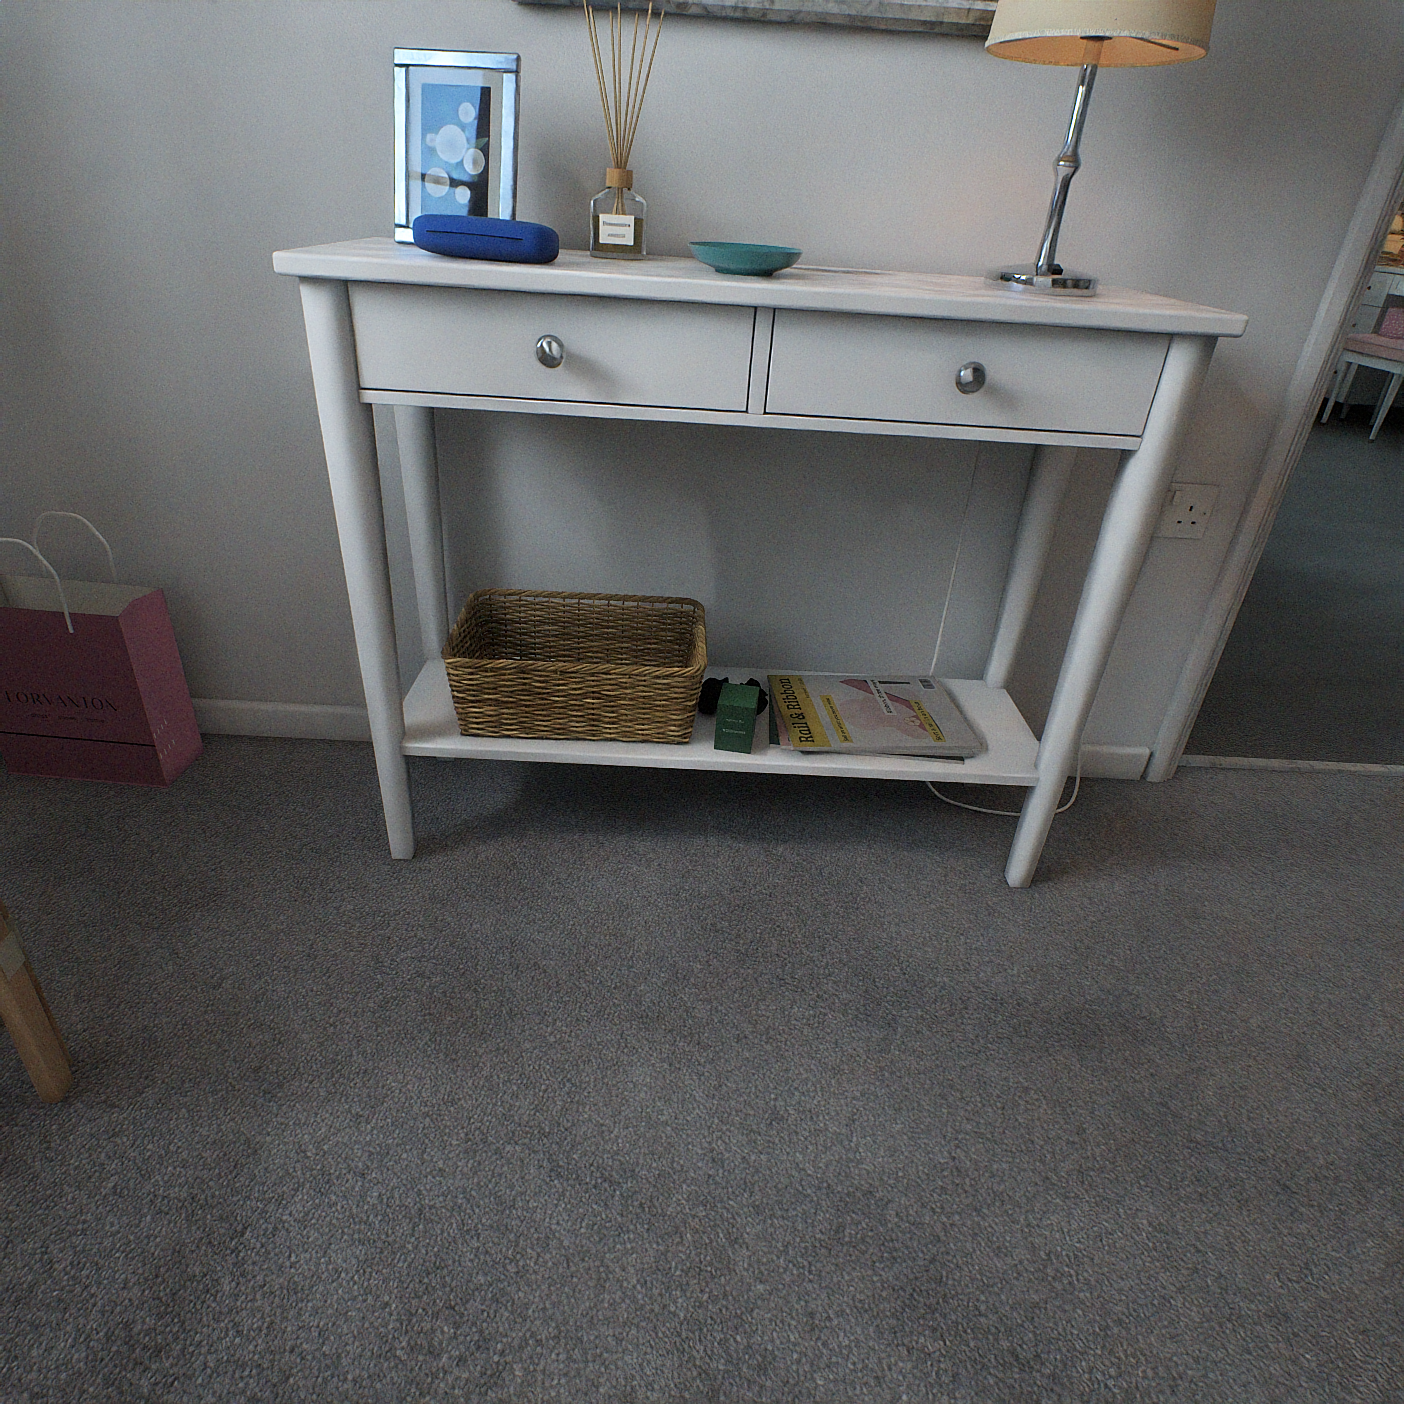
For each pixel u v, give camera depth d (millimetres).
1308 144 1139
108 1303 782
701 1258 845
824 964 1179
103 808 1369
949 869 1363
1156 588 1444
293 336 1253
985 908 1292
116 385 1286
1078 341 948
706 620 1472
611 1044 1049
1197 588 1444
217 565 1424
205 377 1281
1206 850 1443
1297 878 1395
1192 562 1422
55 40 1085
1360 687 1999
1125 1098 1027
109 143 1138
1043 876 1362
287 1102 959
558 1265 832
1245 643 2172
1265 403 1299
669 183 1160
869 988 1147
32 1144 902
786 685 1387
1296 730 1809
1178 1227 898
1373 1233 905
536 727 1228
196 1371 742
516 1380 750
